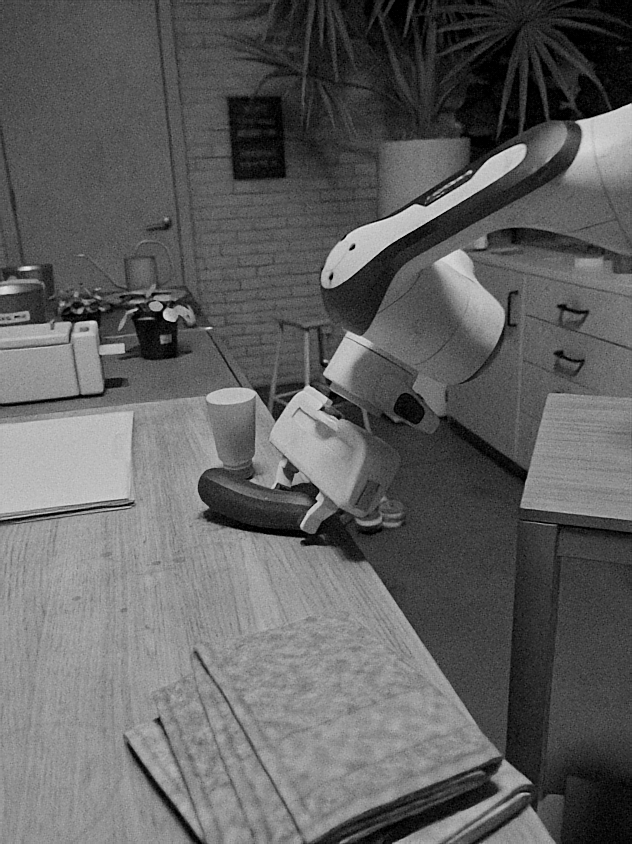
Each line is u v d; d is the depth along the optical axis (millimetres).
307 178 4253
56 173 3916
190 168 4073
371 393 736
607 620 2128
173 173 4059
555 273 2558
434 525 2734
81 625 642
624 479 825
